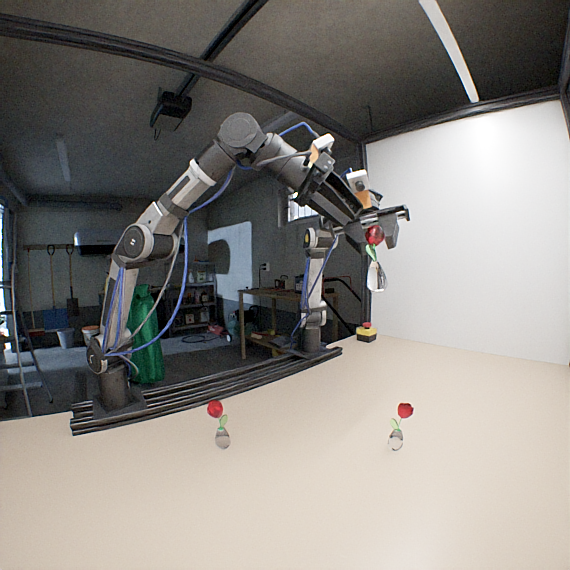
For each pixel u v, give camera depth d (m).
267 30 0.916
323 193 0.359
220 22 0.839
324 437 0.461
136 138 1.920
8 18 0.244
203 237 4.731
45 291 2.941
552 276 0.590
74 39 0.361
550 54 0.646
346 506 0.281
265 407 0.588
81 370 2.287
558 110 0.478
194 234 4.606
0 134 1.196
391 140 1.045
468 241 0.837
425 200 0.962
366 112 1.687
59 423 0.409
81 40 0.373
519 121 0.599
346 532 0.235
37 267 2.843
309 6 0.759
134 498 0.273
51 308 3.008
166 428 0.474
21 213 2.605
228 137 0.347
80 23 0.638
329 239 0.764
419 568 0.163
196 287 4.689
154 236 0.404
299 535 0.237
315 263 0.833
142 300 1.899
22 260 2.676
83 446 0.360
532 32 0.581
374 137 1.072
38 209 2.770
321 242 0.762
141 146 2.096
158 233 0.412
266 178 3.328
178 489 0.309
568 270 0.543
